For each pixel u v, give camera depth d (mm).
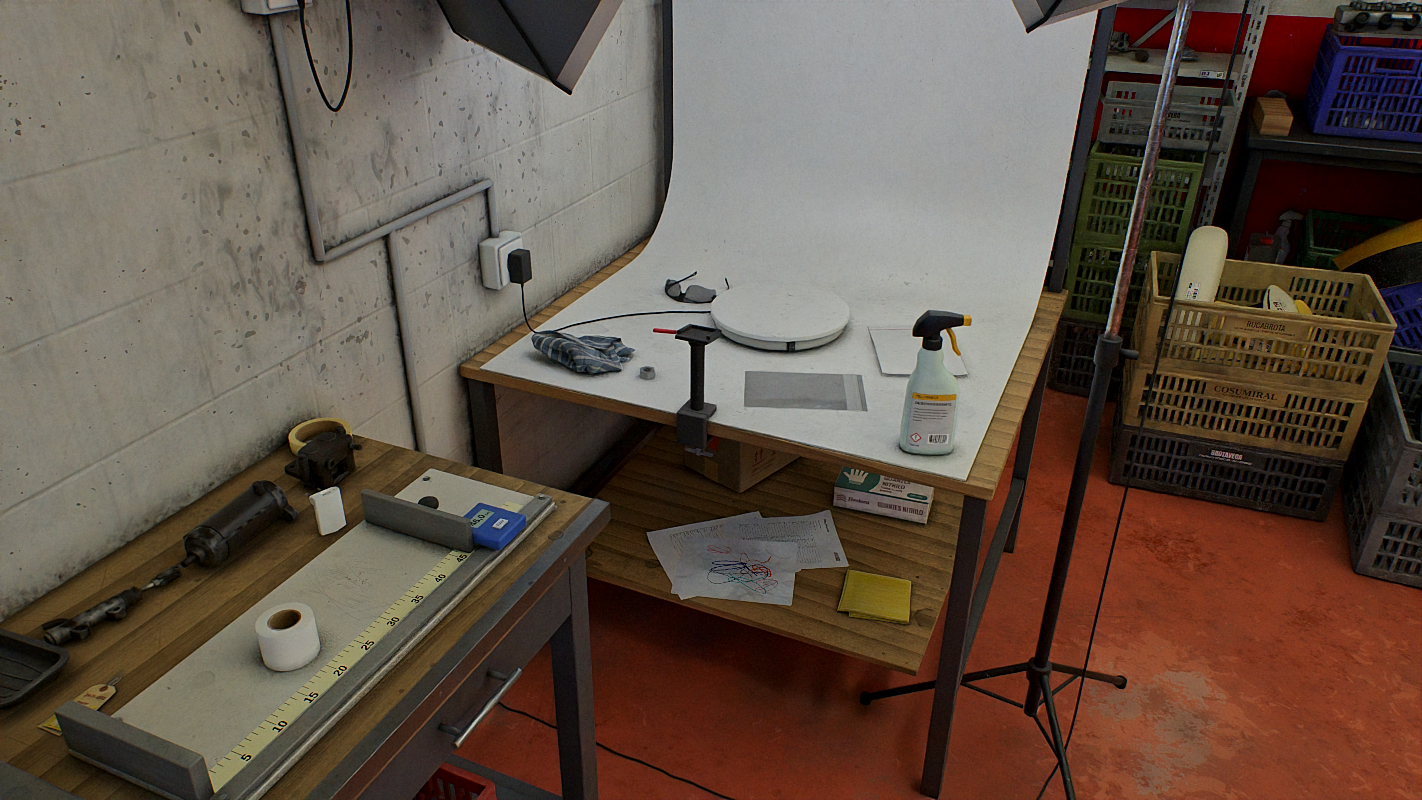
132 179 1436
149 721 1223
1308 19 4045
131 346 1486
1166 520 3107
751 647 2602
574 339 2200
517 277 2226
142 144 1439
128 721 1223
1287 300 3055
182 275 1540
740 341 2285
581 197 2553
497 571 1490
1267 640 2651
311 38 1672
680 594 2364
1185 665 2566
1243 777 2267
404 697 1272
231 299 1630
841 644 2224
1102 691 2484
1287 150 3646
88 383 1438
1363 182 4207
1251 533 3054
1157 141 1650
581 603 1700
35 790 1084
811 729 2367
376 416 2008
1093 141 4546
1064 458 3410
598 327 2374
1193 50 4040
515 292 2367
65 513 1448
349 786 1167
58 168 1339
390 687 1288
